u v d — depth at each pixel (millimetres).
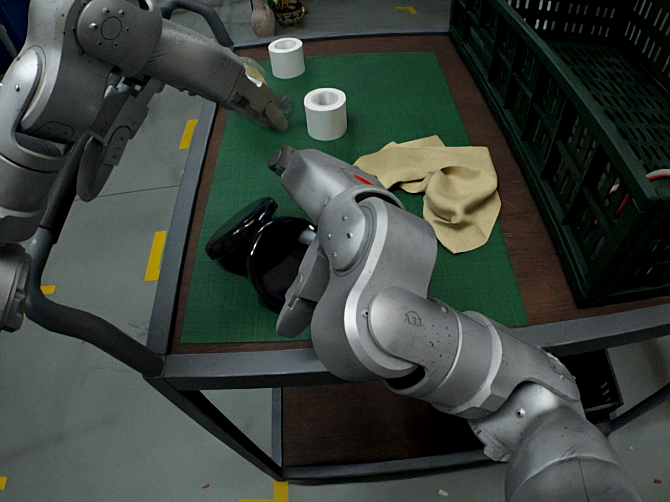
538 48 423
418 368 247
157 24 223
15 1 2551
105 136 250
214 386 409
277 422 1007
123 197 1832
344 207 255
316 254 306
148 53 227
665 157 533
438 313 230
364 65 710
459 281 442
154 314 431
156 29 223
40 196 224
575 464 164
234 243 415
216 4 3195
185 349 414
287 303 323
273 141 596
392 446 964
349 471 928
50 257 1650
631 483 151
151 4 220
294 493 1090
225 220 512
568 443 181
